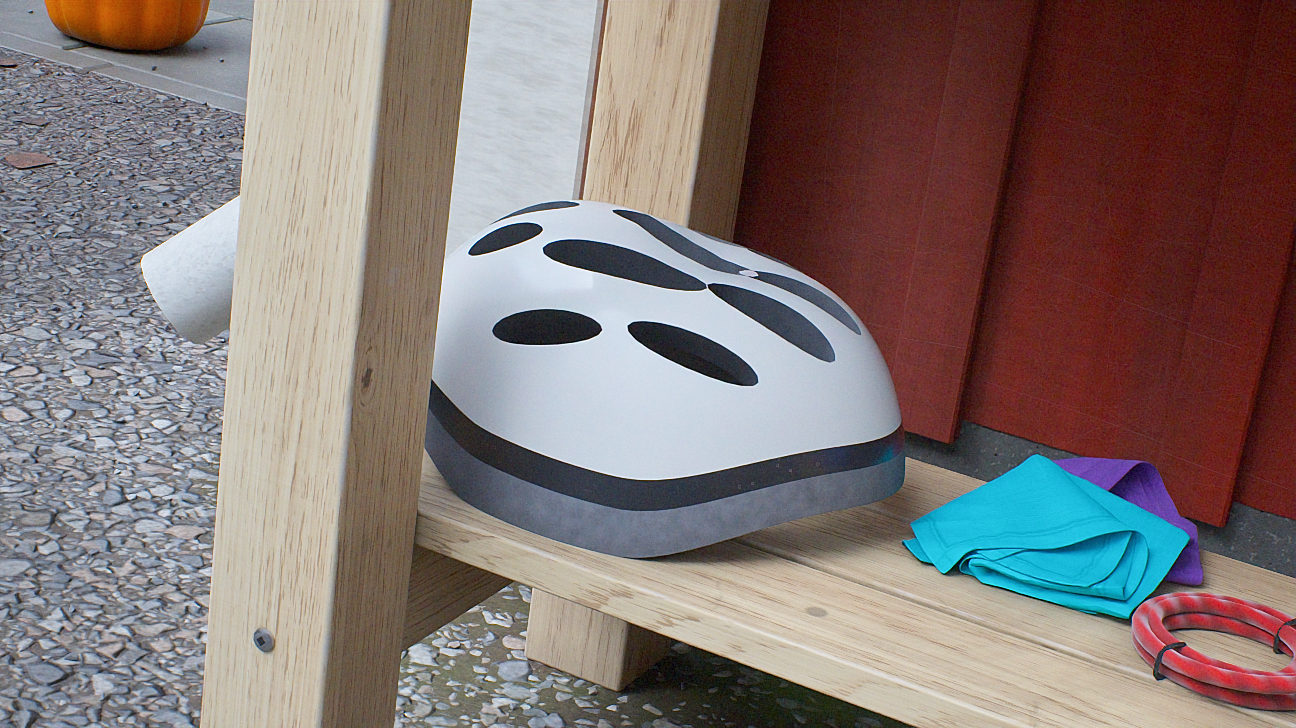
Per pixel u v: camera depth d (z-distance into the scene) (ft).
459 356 3.603
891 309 4.406
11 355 5.793
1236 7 3.951
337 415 3.294
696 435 3.452
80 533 4.875
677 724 4.436
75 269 6.484
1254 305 4.019
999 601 3.535
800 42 4.358
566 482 3.494
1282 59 3.890
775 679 4.673
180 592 4.678
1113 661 3.387
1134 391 4.213
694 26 4.073
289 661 3.457
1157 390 4.191
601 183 4.245
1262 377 4.076
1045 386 4.294
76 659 4.343
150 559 4.803
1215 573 3.758
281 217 3.253
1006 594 3.564
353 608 3.456
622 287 3.518
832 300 3.654
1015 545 3.587
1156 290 4.145
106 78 8.588
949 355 4.322
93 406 5.549
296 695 3.467
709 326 3.484
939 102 4.254
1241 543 4.194
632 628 4.487
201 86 8.693
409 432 3.460
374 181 3.171
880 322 4.424
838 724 4.526
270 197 3.254
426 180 3.297
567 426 3.483
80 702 4.205
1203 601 3.524
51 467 5.177
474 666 4.548
